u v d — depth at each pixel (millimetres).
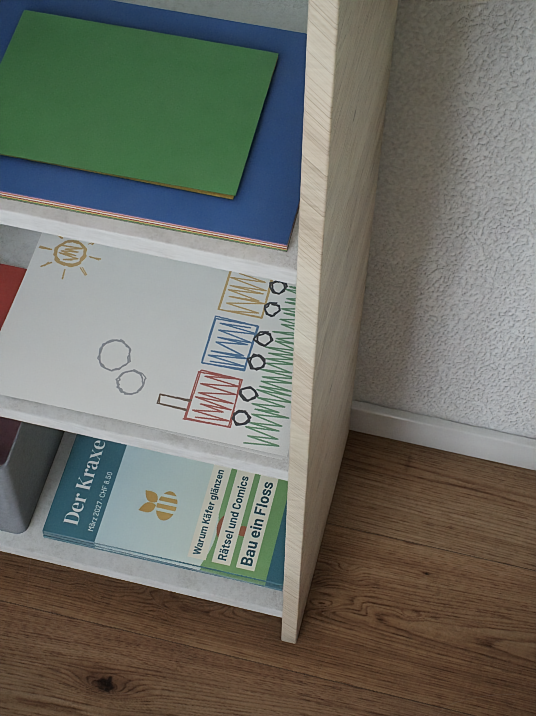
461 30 1174
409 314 1533
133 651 1591
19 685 1570
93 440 1639
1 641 1597
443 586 1636
